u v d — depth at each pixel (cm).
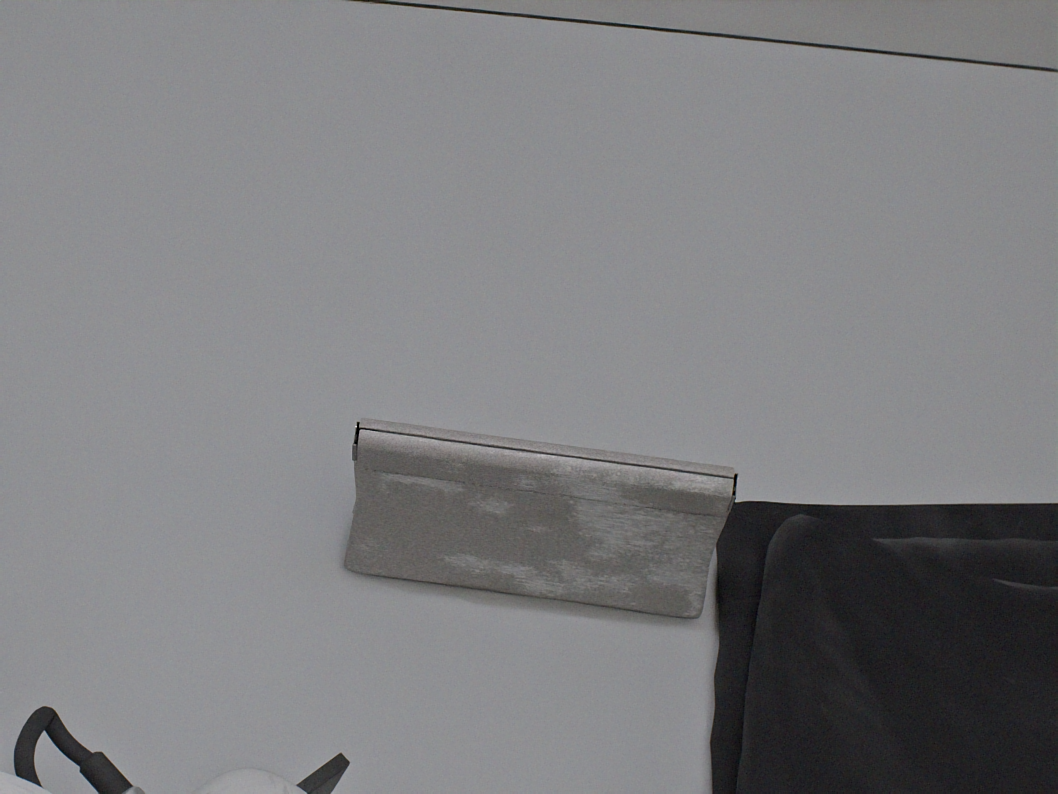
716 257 95.2
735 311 94.2
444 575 88.4
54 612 88.9
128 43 99.1
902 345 93.6
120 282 94.6
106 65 98.7
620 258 95.1
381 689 87.8
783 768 84.0
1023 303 94.4
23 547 90.0
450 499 84.0
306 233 95.5
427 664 88.2
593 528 84.2
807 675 85.4
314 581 89.5
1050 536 90.0
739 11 98.0
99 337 93.6
